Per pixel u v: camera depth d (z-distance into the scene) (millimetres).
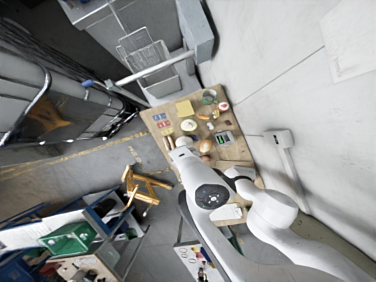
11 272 1538
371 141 168
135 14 585
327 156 242
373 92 145
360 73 146
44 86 576
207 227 192
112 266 1241
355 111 169
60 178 1936
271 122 359
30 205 2176
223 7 315
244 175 569
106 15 554
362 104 159
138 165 1726
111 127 1436
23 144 1313
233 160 666
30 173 1970
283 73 247
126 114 1365
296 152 320
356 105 165
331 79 177
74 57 1417
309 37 177
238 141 635
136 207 1941
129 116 1423
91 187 1922
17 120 640
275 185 555
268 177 589
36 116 678
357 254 271
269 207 311
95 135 1302
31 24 1367
